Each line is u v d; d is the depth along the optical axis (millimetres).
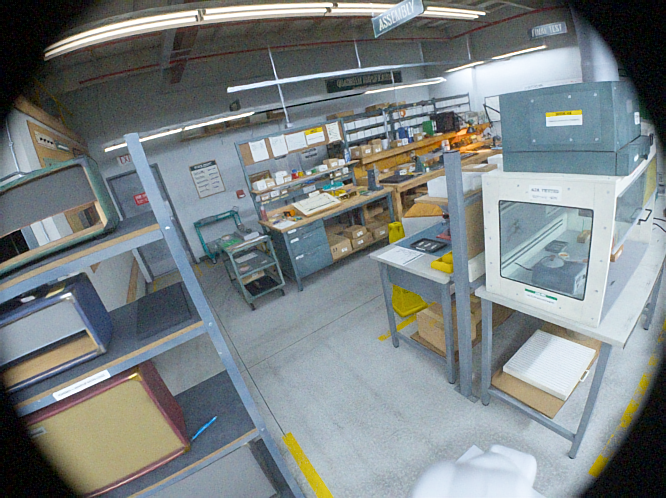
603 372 1129
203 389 1603
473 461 365
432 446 1724
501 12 5887
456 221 1511
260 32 4944
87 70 3810
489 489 232
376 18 2597
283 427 2101
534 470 503
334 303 3502
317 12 2659
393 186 4458
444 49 7291
